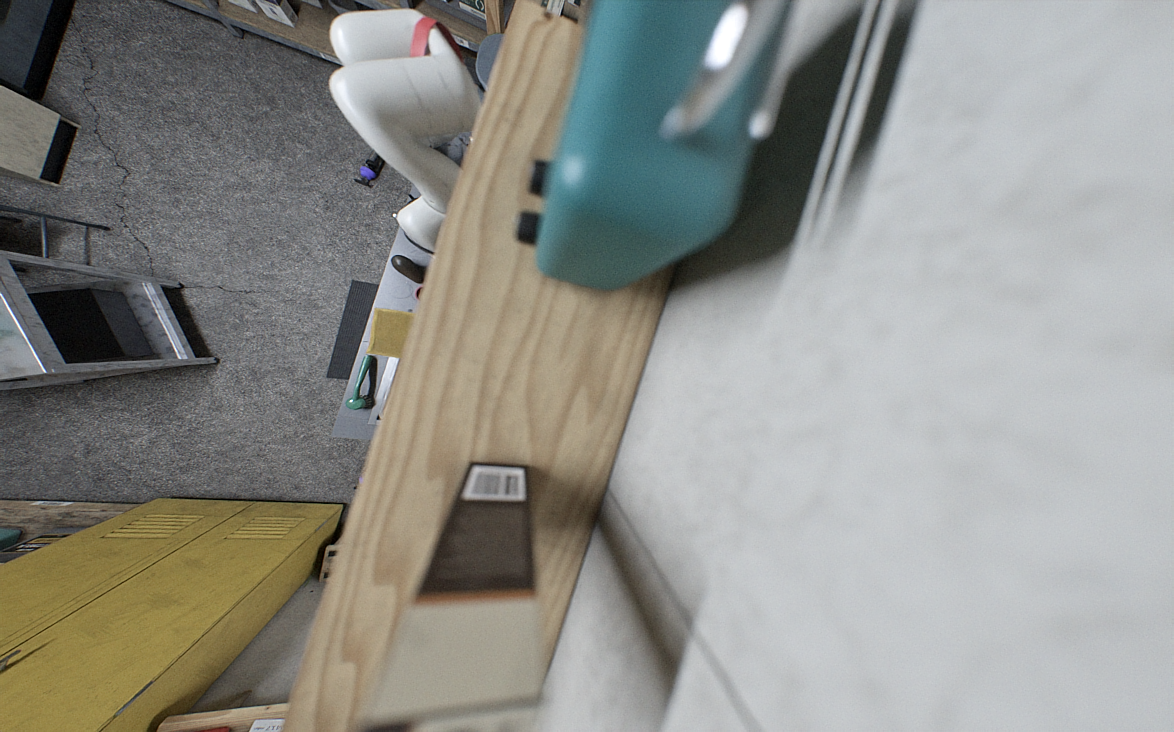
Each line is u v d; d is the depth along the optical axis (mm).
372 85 305
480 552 139
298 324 1529
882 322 103
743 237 192
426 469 230
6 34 1115
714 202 106
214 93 1384
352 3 1364
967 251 87
